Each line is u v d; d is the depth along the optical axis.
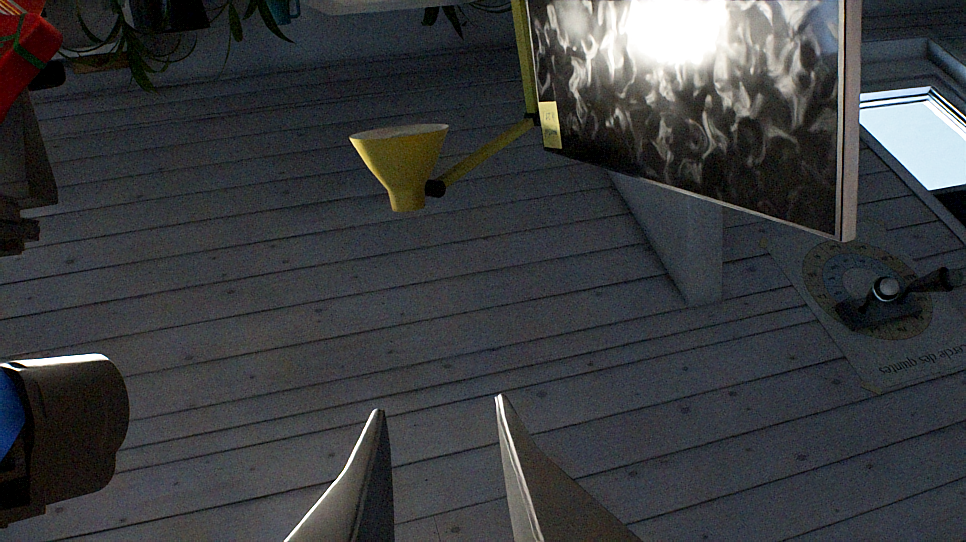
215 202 1.924
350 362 1.590
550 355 1.634
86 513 1.313
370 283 1.754
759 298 1.791
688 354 1.656
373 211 1.933
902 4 2.999
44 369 0.331
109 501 1.333
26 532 1.278
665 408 1.551
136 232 1.833
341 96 2.300
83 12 2.152
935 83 2.765
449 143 2.157
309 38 2.393
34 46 0.277
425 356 1.613
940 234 2.003
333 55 2.431
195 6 2.074
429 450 1.452
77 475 0.344
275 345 1.610
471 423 1.501
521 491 0.143
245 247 1.815
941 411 1.579
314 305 1.696
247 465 1.405
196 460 1.406
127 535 1.290
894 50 2.829
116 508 1.324
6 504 0.311
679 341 1.682
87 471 0.349
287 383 1.543
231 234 1.844
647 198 1.877
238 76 2.341
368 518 0.146
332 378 1.559
